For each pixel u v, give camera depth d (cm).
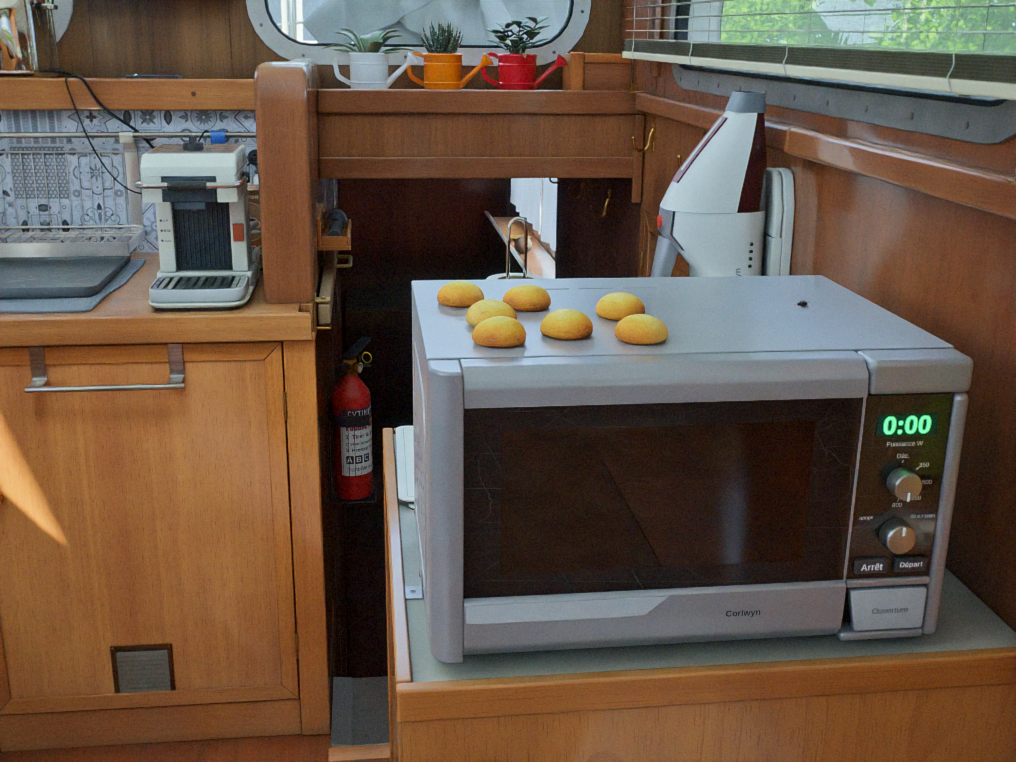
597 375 86.4
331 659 226.9
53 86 212.0
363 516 479.5
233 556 192.9
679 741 94.1
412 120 224.1
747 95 145.6
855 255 131.8
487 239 560.7
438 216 554.3
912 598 95.3
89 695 197.0
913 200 117.4
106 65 237.2
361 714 209.2
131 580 191.9
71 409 181.9
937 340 94.7
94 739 199.9
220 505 189.9
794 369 88.4
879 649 97.0
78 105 213.5
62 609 191.9
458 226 557.0
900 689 94.9
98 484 186.1
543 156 229.4
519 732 91.9
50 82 211.7
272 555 193.7
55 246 207.6
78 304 182.6
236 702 201.4
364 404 236.0
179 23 236.6
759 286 114.1
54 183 220.9
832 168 137.7
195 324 177.9
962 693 96.3
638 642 93.7
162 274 189.6
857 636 95.8
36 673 194.7
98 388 177.3
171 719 200.6
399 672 91.5
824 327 98.4
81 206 222.3
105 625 193.7
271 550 193.4
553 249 382.8
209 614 195.5
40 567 189.1
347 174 224.8
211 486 188.7
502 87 232.7
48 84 211.8
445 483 86.8
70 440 183.4
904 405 90.3
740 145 146.1
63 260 215.5
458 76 230.1
